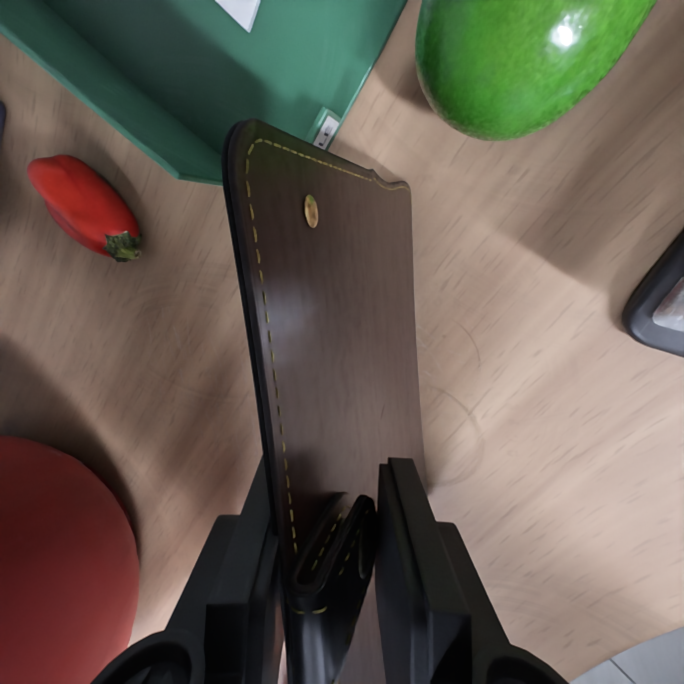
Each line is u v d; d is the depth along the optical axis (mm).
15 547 213
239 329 236
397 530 69
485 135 143
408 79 177
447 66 132
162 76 211
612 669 1019
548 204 170
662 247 163
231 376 246
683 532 185
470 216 181
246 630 54
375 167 189
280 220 66
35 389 304
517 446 198
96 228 225
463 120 140
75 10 218
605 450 186
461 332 194
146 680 51
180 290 243
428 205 185
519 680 53
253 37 192
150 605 315
